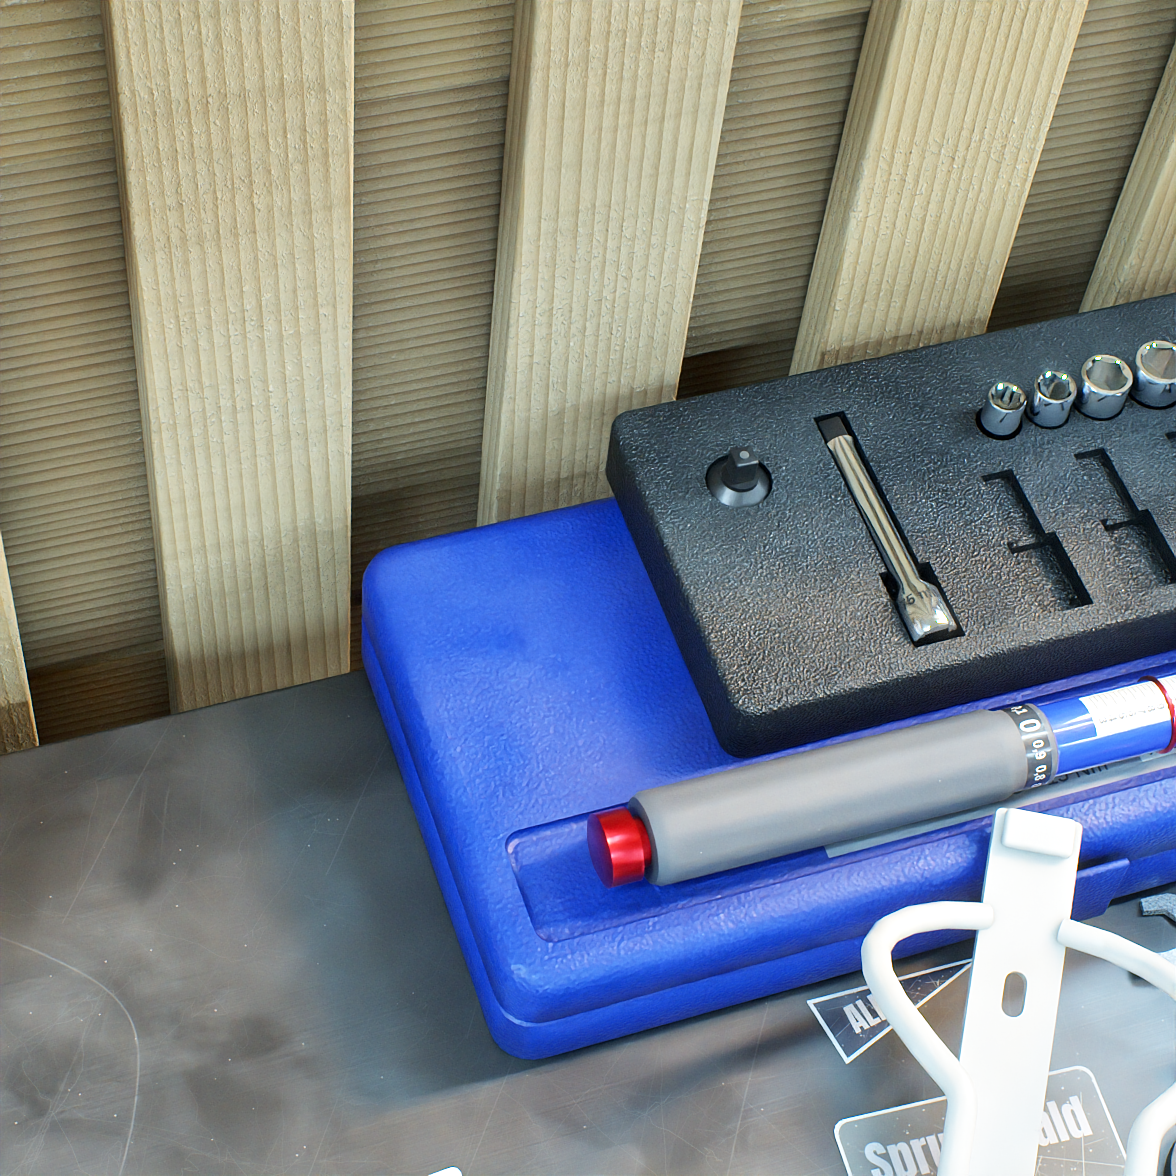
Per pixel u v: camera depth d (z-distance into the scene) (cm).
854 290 70.9
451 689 66.8
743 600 66.4
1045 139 71.4
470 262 67.5
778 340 74.9
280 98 57.9
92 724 78.6
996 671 66.9
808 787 63.4
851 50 65.7
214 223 60.5
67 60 56.9
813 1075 66.4
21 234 61.3
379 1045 65.9
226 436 67.0
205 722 71.0
